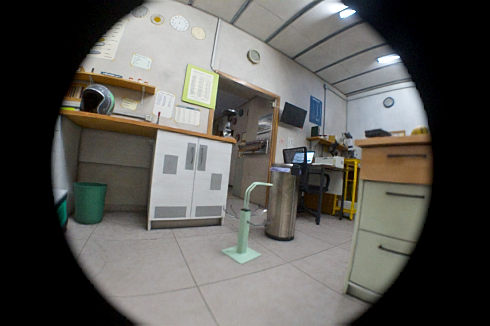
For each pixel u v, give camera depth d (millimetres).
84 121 1190
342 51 2528
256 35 2478
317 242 1411
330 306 637
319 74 3309
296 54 2813
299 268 969
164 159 1338
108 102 1166
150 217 1289
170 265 868
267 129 2871
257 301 669
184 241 1199
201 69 2079
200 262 944
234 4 1929
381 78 2990
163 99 1874
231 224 1718
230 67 2312
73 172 1351
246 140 3441
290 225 1397
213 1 1889
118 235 1113
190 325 502
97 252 833
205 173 1520
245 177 3328
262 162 2902
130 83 1554
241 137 5260
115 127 1378
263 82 2620
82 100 1094
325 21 2000
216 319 549
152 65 1790
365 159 718
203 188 1514
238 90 3127
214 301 645
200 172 1496
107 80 1478
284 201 1405
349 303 643
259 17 2118
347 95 3973
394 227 596
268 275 878
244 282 800
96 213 1227
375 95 3407
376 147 680
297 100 3037
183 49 1962
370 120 3495
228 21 2238
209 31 2126
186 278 777
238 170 3681
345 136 2606
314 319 564
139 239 1116
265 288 763
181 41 1943
